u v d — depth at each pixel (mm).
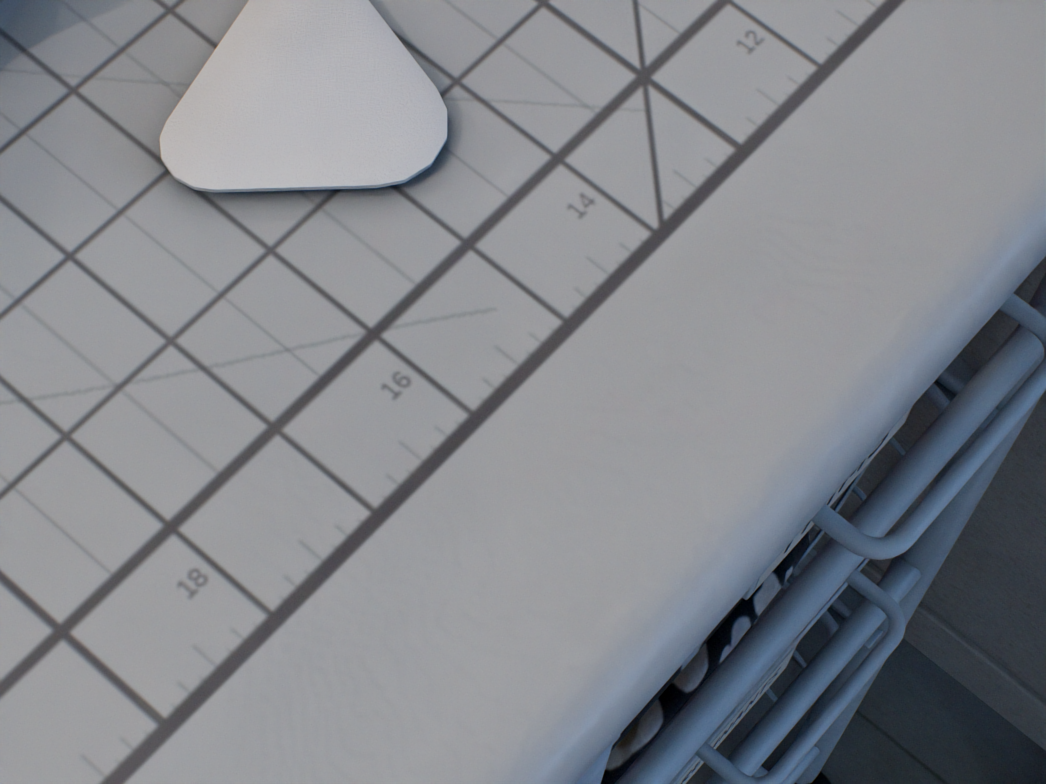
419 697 366
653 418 392
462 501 382
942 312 407
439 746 362
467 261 404
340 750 361
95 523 376
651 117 421
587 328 399
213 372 391
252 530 378
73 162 409
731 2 434
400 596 374
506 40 427
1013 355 786
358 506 381
